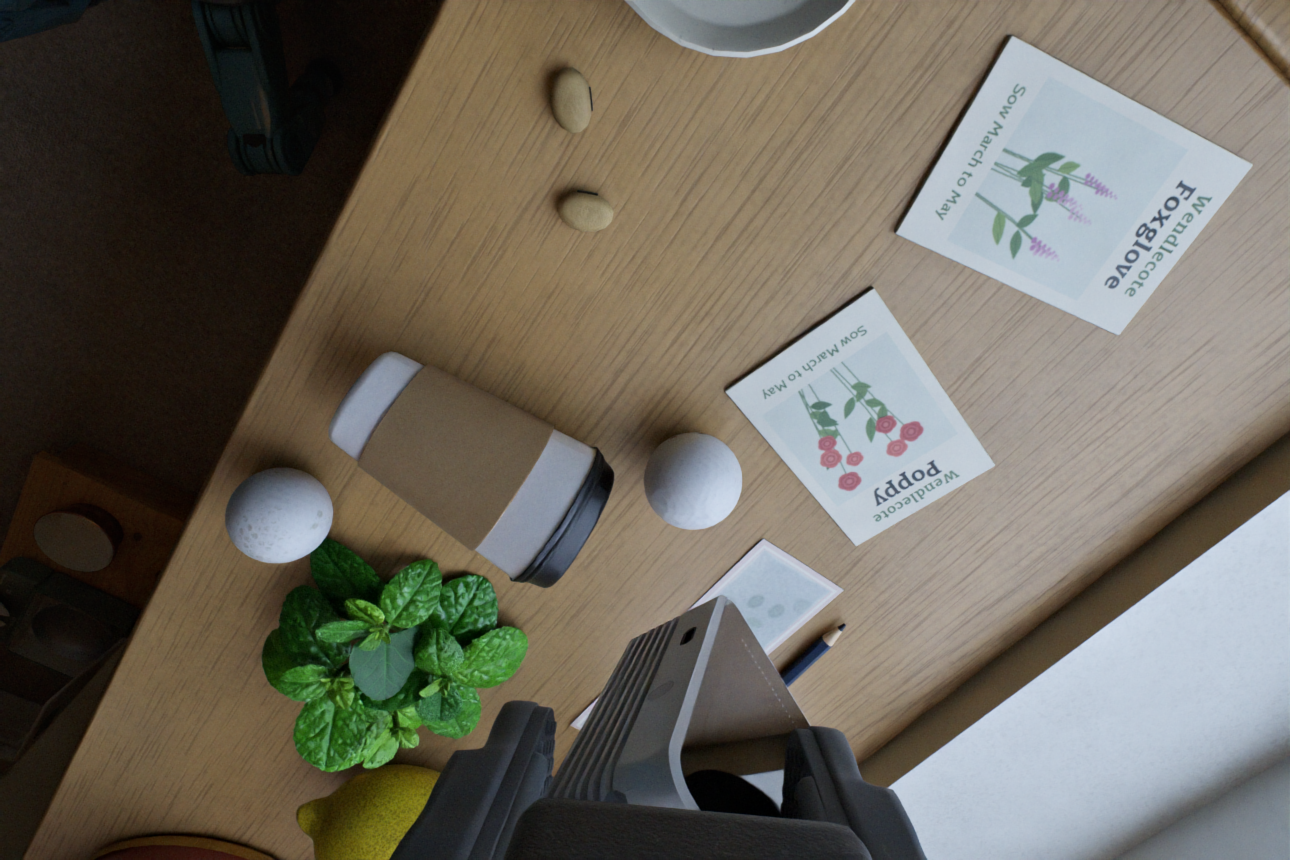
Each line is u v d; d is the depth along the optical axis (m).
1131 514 0.346
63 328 1.120
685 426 0.323
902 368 0.307
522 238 0.282
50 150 0.996
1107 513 0.346
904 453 0.327
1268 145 0.267
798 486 0.338
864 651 0.389
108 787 0.443
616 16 0.246
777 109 0.260
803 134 0.264
